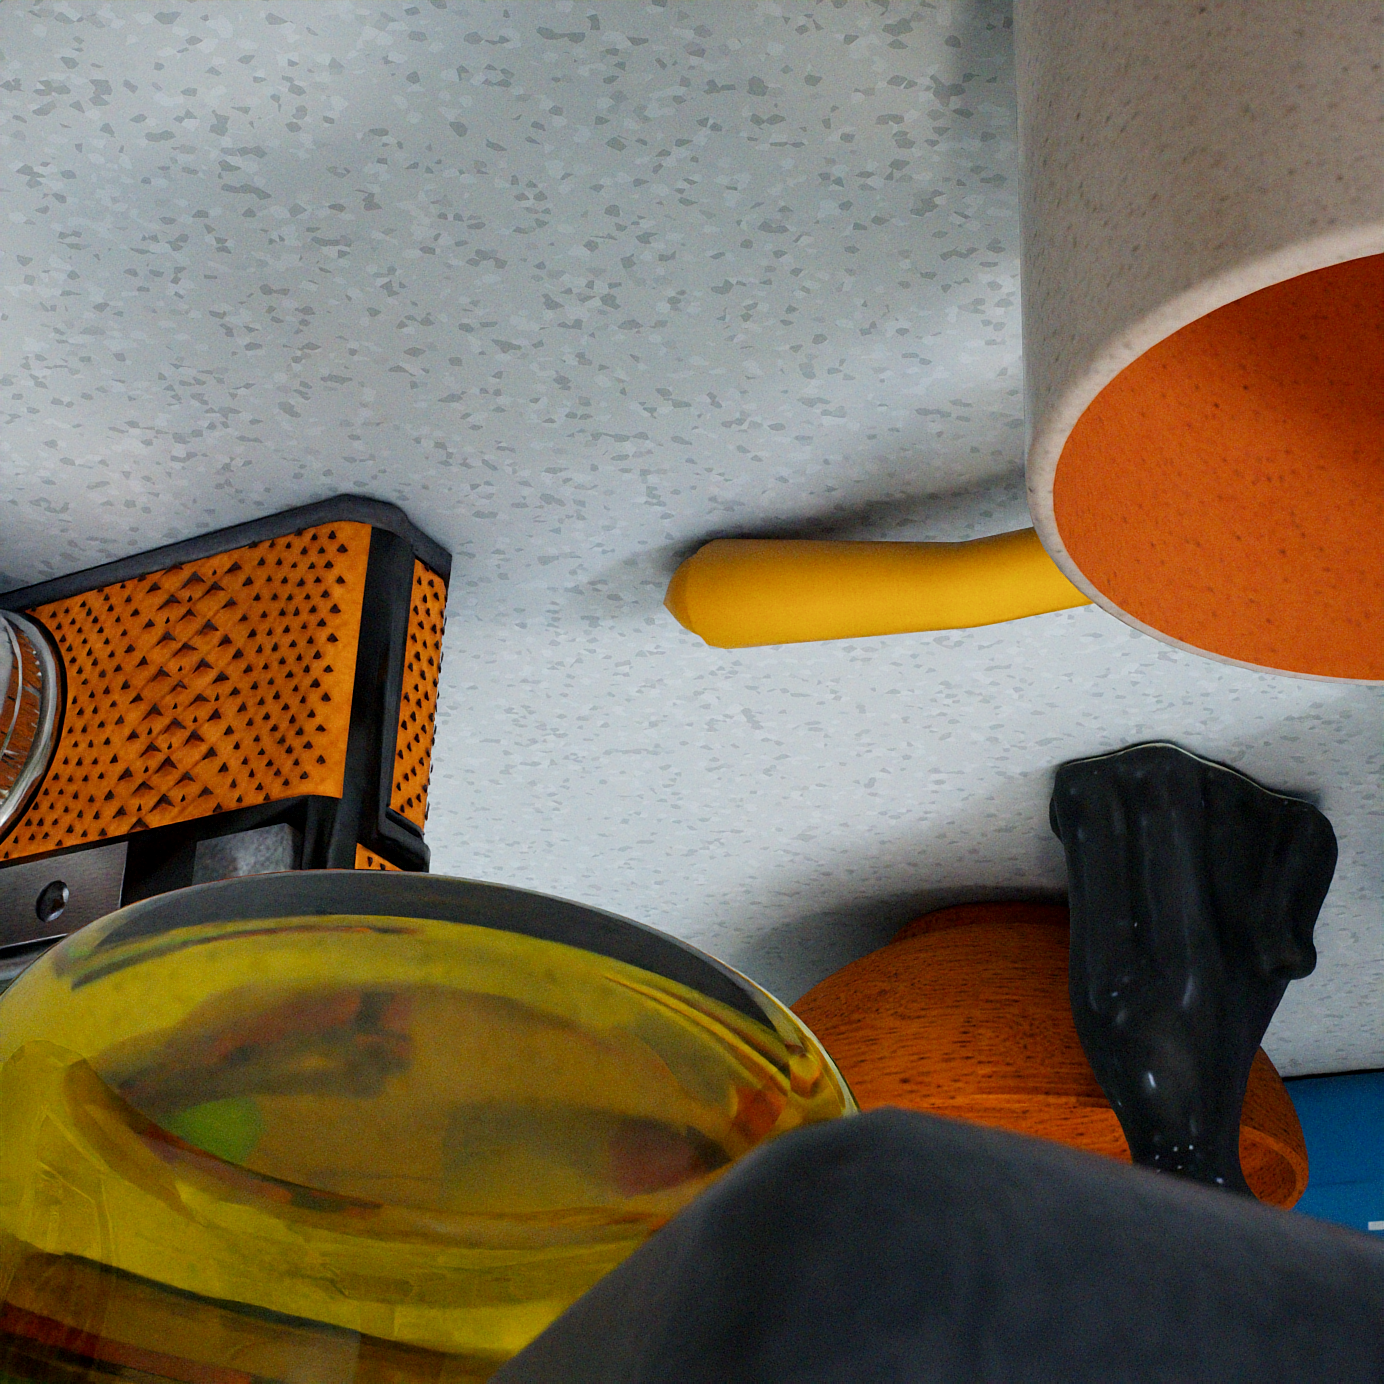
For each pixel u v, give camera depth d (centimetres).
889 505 39.3
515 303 35.0
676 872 52.3
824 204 32.8
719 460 38.4
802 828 50.1
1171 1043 44.2
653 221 33.3
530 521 40.2
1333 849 46.8
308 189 32.9
